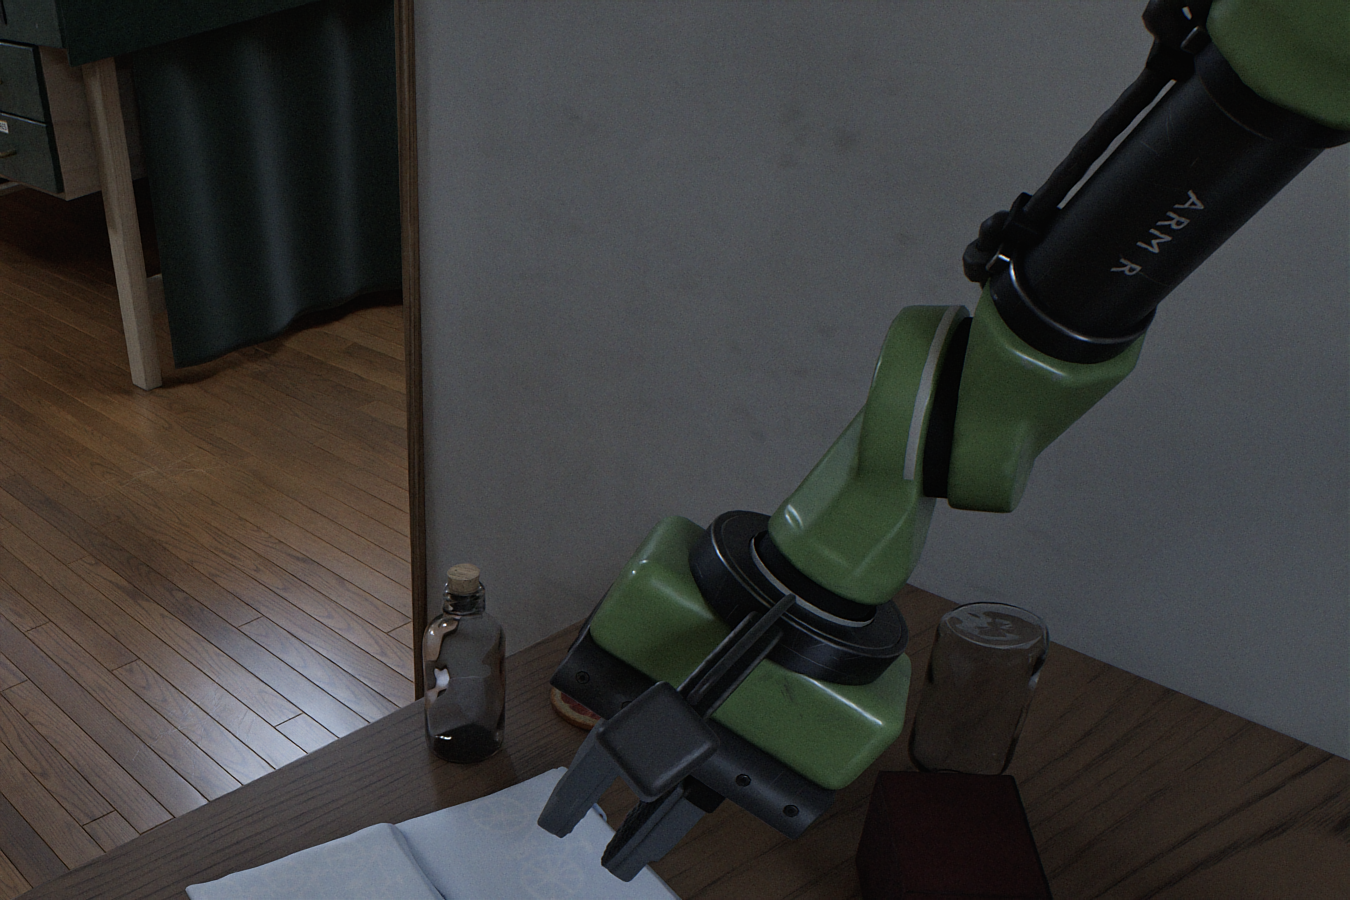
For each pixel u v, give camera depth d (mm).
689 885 588
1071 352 326
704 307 804
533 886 586
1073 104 589
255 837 654
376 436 2764
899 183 671
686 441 860
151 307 3044
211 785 1936
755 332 780
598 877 582
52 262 4025
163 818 1893
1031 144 611
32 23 2649
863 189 688
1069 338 323
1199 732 617
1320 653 598
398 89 938
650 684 432
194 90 2810
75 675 2218
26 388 3254
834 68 674
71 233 4236
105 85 2729
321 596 2301
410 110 942
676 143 772
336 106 2976
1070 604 687
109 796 1950
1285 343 559
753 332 781
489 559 1091
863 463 372
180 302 3004
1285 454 577
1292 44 253
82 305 3676
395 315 3281
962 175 643
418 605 1196
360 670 2110
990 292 335
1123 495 642
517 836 610
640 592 416
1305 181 531
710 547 411
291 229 3111
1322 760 592
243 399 3012
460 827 620
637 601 418
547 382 946
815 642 392
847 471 382
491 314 966
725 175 753
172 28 2676
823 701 407
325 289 3228
